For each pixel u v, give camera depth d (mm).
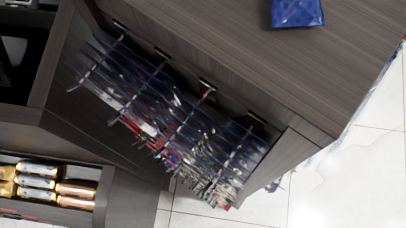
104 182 860
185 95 489
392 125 1848
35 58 766
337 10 280
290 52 270
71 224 1316
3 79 584
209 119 391
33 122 499
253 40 275
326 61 266
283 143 337
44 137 590
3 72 575
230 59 270
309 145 293
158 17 285
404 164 1781
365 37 271
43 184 911
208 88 380
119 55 416
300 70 265
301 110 255
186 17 284
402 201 1723
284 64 267
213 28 280
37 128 511
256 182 658
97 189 856
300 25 267
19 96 927
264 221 1721
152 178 1344
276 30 277
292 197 1752
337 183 1764
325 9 281
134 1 291
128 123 612
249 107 351
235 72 267
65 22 551
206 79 365
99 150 747
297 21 268
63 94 558
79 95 616
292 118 267
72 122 602
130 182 1032
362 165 1788
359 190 1749
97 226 852
